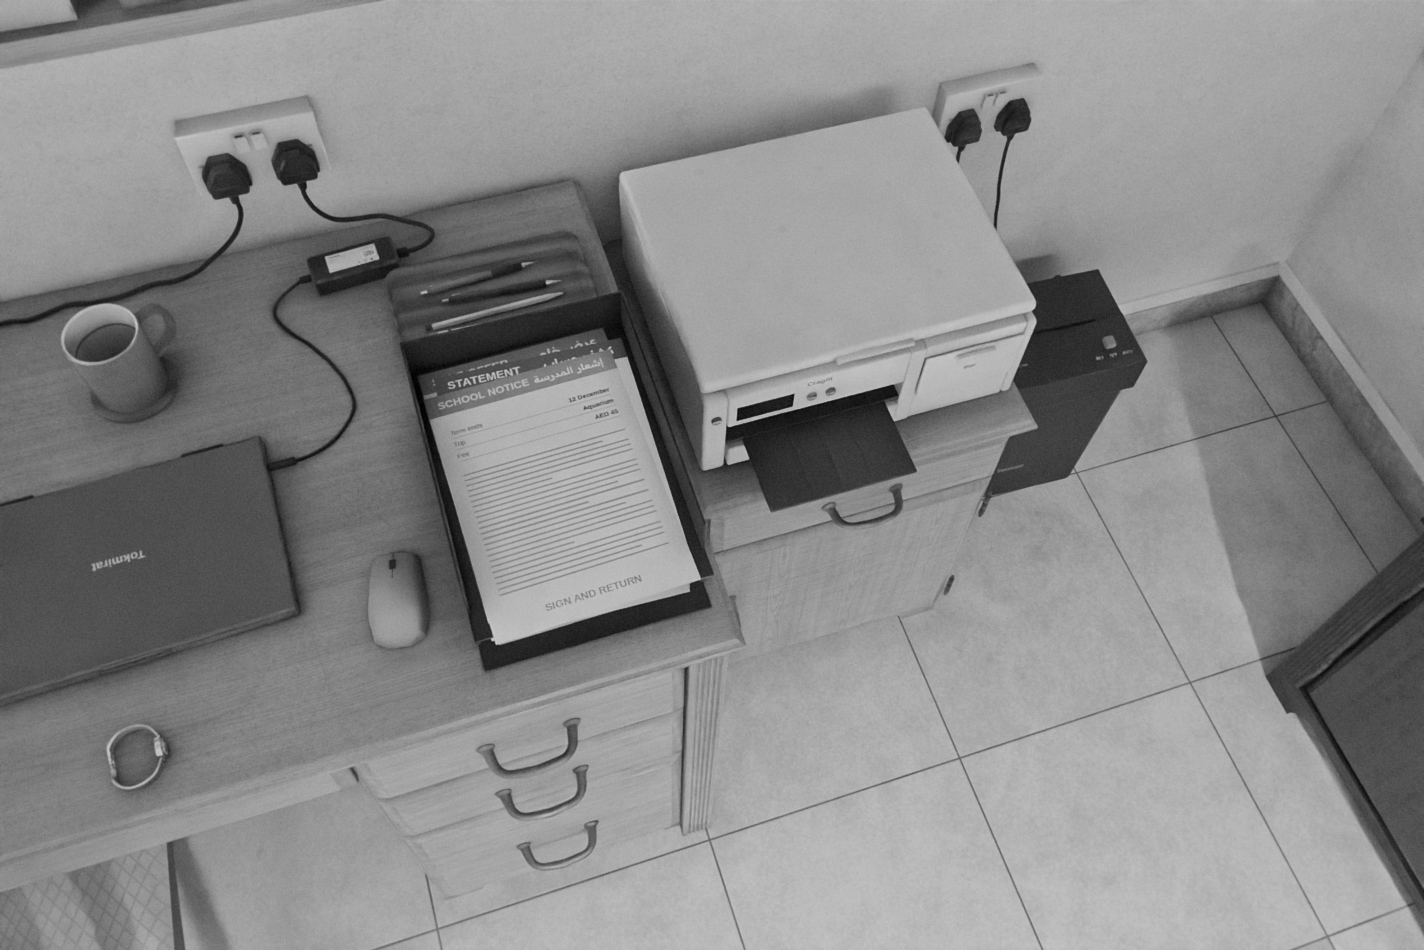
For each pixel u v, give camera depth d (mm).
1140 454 2320
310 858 1886
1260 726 2059
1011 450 2114
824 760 1998
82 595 1255
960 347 1483
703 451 1490
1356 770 1926
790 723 2027
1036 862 1931
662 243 1496
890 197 1549
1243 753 2035
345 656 1257
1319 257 2345
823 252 1499
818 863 1915
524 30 1405
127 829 1168
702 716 1481
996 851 1937
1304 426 2368
